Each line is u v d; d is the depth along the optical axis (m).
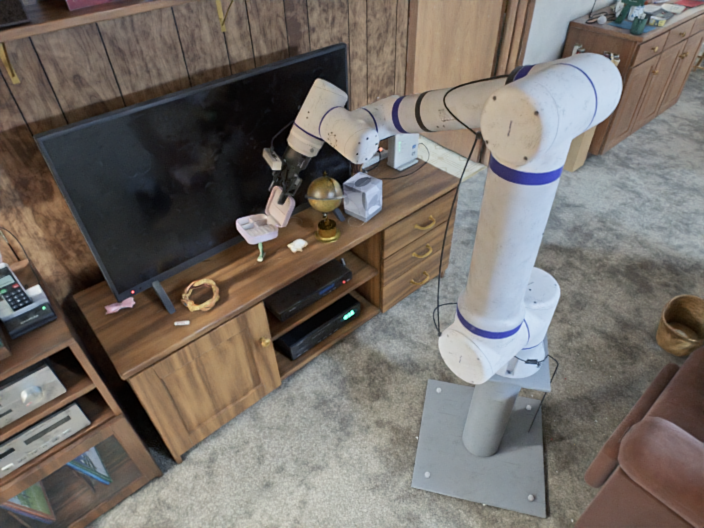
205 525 1.602
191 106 1.319
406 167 2.159
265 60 1.697
